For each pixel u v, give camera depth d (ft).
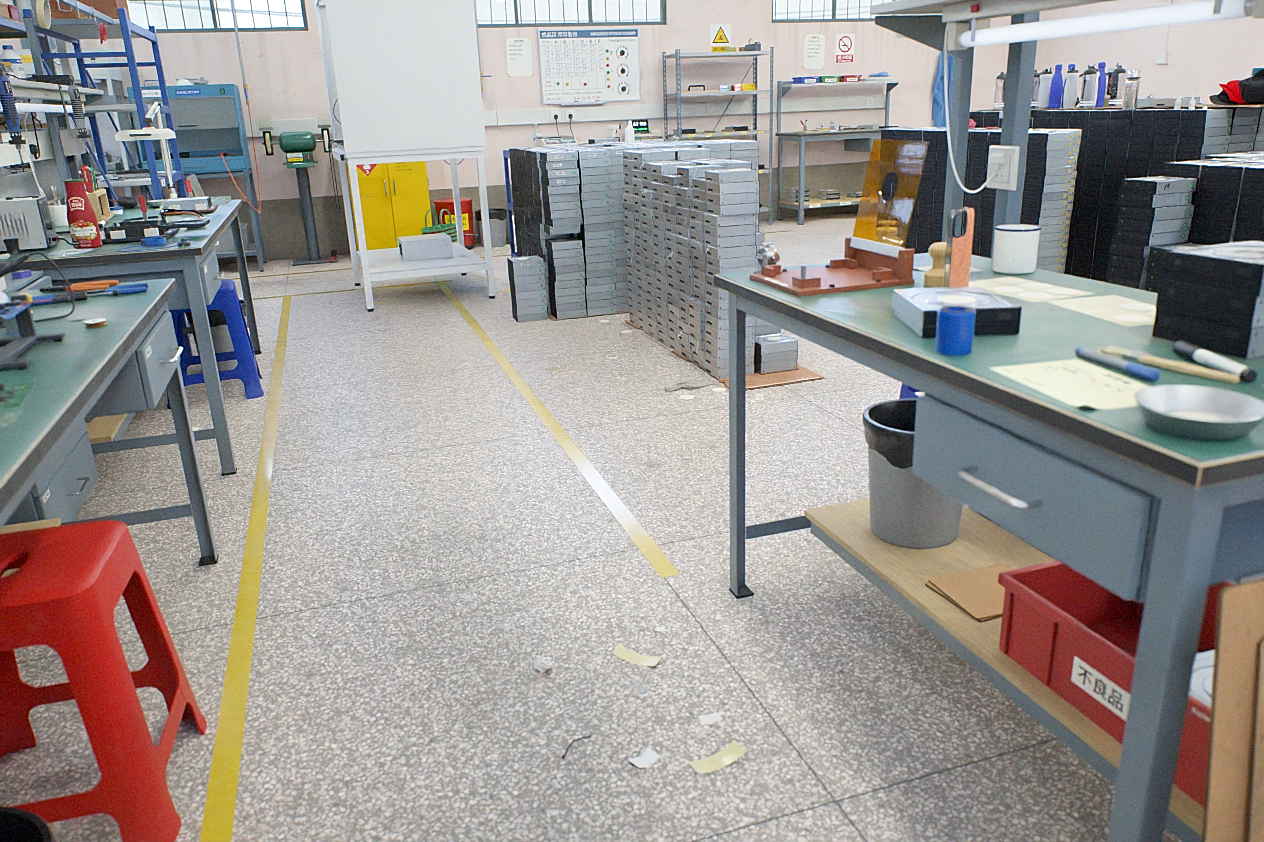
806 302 5.472
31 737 5.735
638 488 9.263
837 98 28.692
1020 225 6.167
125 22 13.507
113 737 4.700
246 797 5.262
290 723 5.890
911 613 5.962
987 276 6.012
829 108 28.708
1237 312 4.009
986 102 30.515
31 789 5.397
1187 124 15.238
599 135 26.909
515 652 6.557
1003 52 30.169
